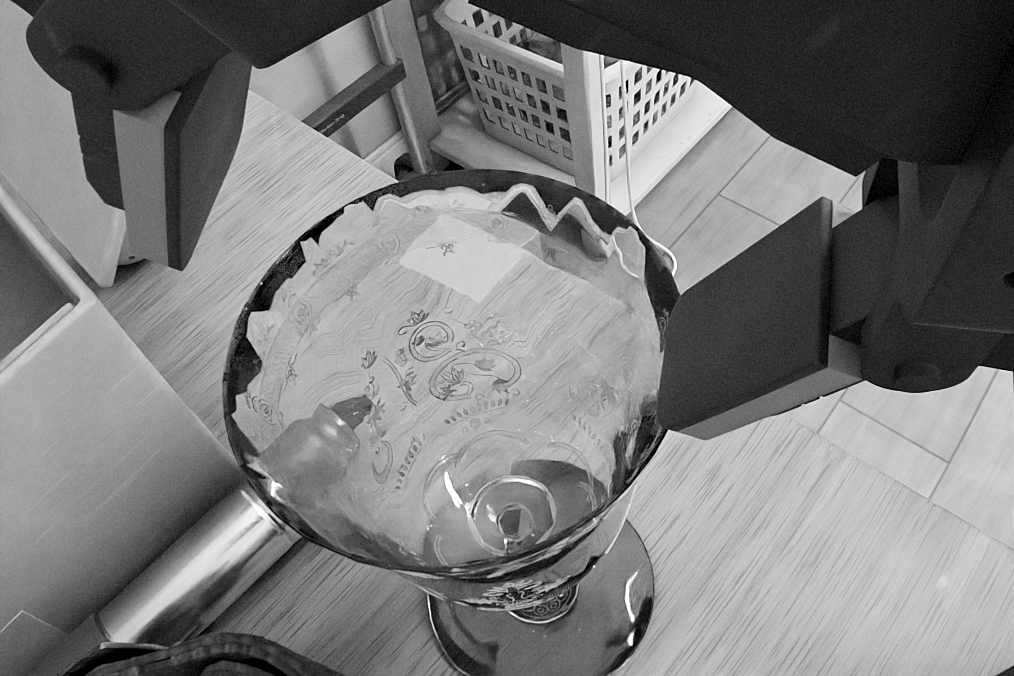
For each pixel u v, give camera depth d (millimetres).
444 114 1591
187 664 170
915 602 243
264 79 1259
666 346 127
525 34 1736
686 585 253
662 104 1460
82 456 208
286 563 264
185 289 341
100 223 192
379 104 1497
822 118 56
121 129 71
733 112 1678
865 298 88
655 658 239
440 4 1499
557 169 1479
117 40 58
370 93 1195
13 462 189
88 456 210
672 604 250
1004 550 250
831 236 98
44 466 198
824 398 1263
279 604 255
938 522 259
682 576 255
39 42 59
